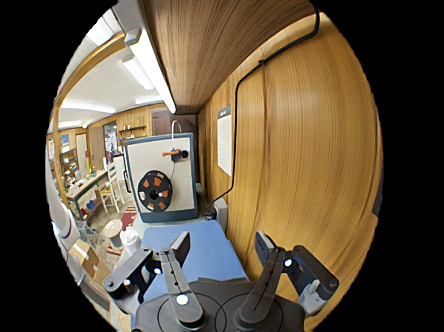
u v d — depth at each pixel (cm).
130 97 199.4
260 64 14.4
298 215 11.7
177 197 61.4
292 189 13.1
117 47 35.6
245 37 10.4
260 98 18.2
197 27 8.6
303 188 11.1
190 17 6.4
